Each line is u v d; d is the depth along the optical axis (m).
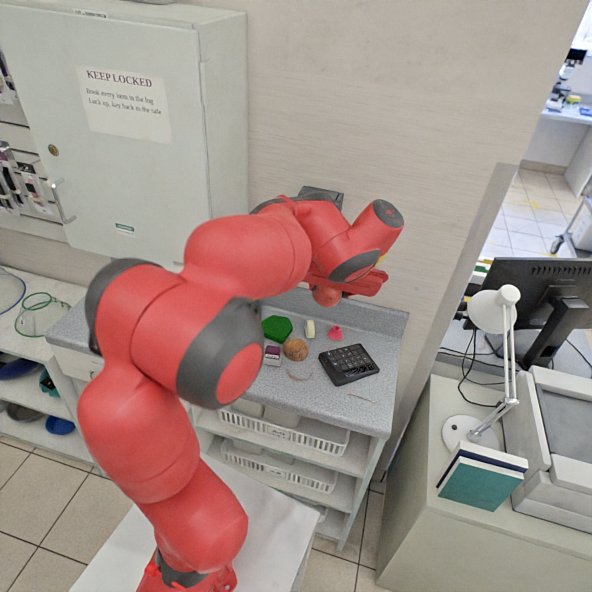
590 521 1.015
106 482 1.757
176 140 0.811
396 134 0.922
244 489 0.964
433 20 0.779
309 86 0.911
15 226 1.438
